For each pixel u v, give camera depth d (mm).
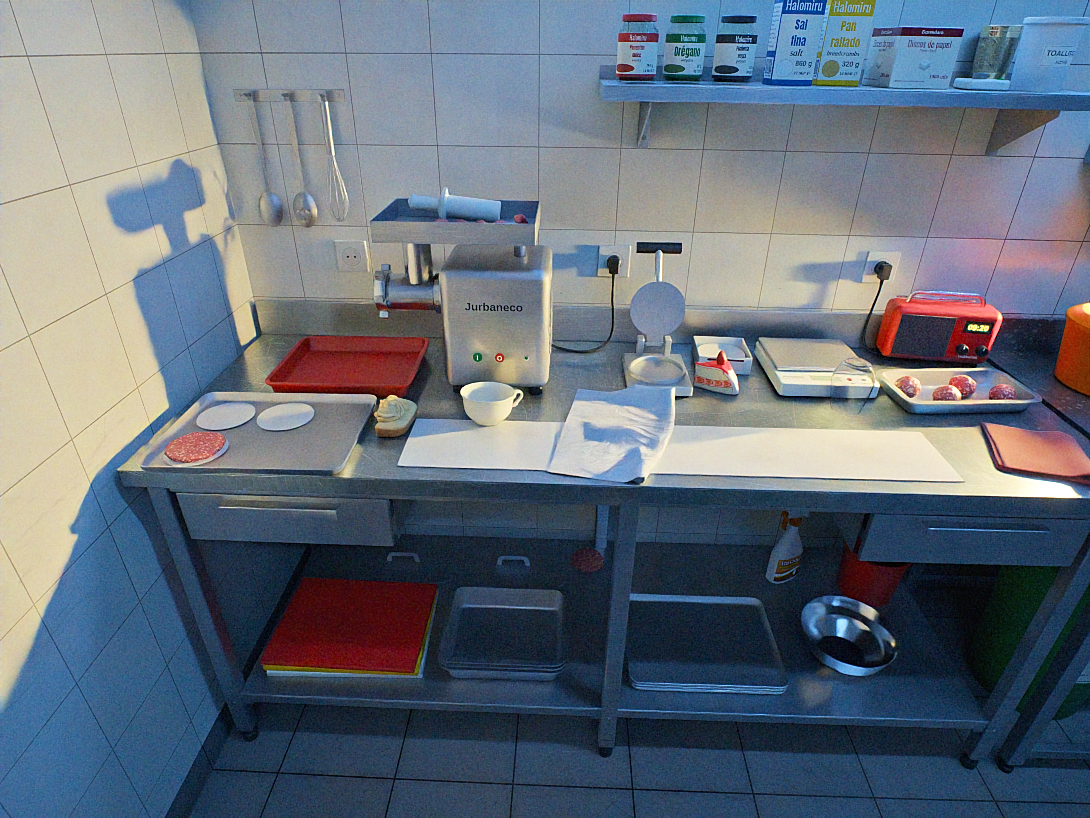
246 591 1782
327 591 1830
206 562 1574
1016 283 1676
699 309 1718
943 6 1381
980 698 1813
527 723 1741
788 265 1677
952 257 1649
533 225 1292
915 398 1497
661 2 1400
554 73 1477
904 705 1572
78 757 1156
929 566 2163
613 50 1450
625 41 1279
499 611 1792
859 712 1555
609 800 1562
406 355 1673
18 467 1014
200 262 1515
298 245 1701
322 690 1598
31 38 1012
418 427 1360
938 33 1240
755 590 1909
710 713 1554
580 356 1686
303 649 1652
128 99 1245
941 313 1587
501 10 1419
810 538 2124
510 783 1597
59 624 1106
